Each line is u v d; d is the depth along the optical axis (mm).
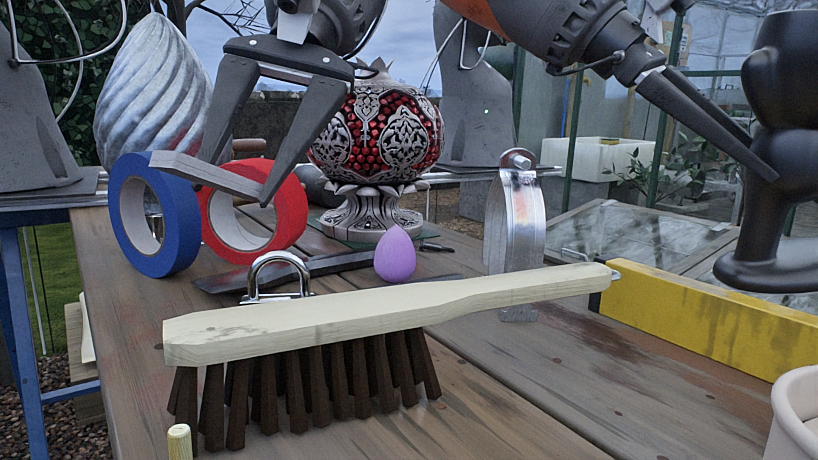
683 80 488
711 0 4251
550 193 3362
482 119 1172
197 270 536
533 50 499
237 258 555
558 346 395
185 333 256
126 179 501
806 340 332
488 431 292
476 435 289
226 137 402
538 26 470
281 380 315
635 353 388
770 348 350
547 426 299
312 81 429
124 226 522
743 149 417
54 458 1285
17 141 765
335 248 625
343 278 536
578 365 368
